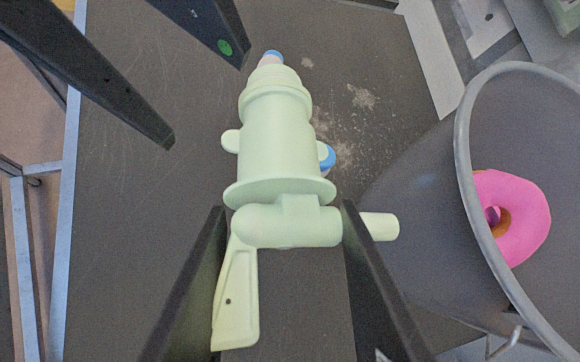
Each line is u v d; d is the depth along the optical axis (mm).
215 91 471
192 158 422
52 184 1130
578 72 402
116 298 337
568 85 311
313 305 410
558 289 347
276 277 406
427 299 312
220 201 415
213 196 414
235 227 92
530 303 188
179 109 440
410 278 314
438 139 272
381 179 383
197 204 403
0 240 330
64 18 63
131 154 395
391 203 326
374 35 656
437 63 645
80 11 473
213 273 83
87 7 445
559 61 422
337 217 102
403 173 317
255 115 107
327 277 430
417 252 284
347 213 93
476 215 199
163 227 378
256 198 102
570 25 384
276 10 579
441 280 266
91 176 370
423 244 272
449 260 245
